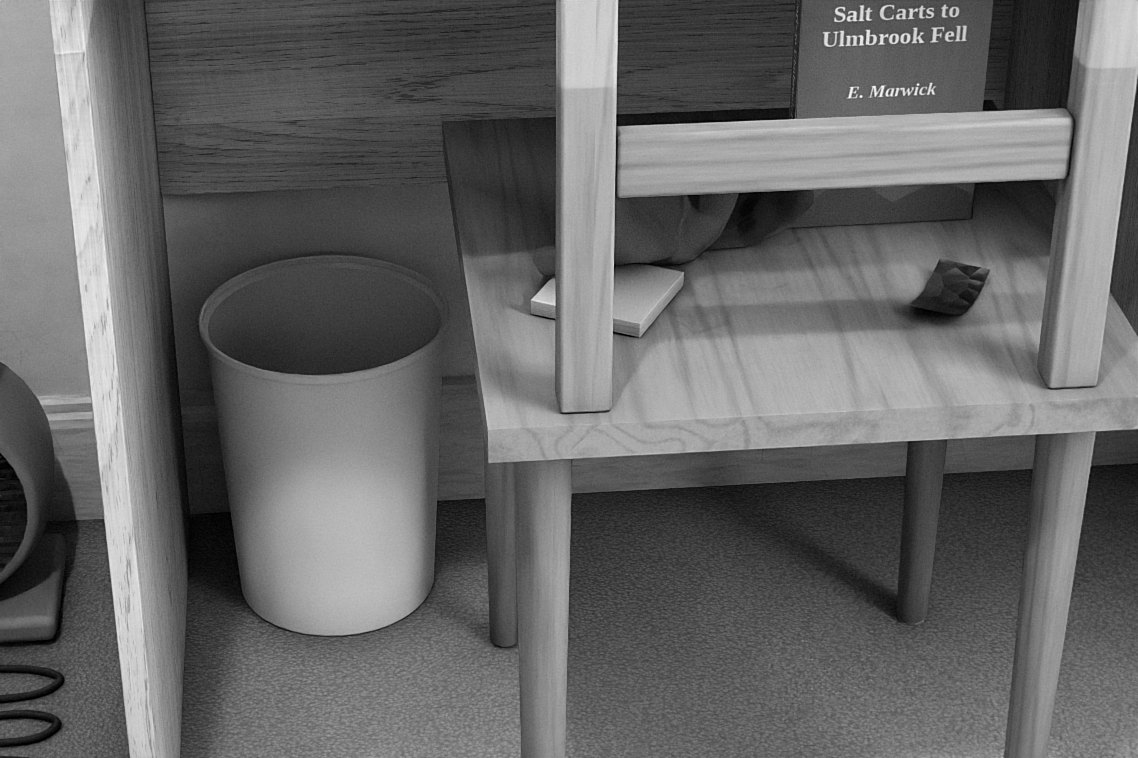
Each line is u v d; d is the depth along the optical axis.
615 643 2.038
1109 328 1.585
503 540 1.972
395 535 2.010
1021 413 1.510
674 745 1.925
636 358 1.549
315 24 1.944
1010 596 2.098
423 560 2.058
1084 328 1.496
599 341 1.465
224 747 1.920
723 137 1.412
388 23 1.950
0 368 2.003
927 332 1.579
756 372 1.535
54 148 2.024
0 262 2.071
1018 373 1.535
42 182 2.039
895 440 1.510
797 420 1.495
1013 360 1.549
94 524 2.185
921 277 1.643
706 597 2.095
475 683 1.991
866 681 1.996
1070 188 1.449
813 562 2.140
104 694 1.977
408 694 1.978
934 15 1.633
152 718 1.667
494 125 1.846
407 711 1.960
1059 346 1.501
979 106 1.671
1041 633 1.667
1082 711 1.964
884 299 1.616
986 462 2.262
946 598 2.095
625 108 2.009
